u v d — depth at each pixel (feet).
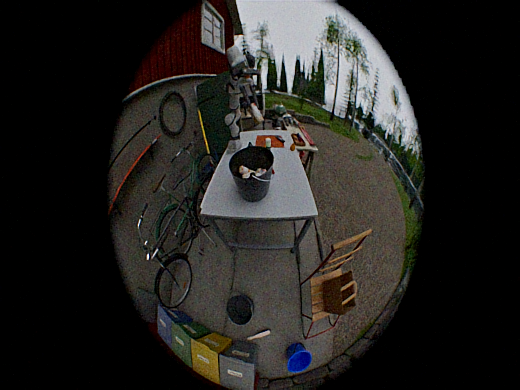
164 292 1.731
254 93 1.423
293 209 2.268
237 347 1.349
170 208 2.983
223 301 2.778
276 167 3.196
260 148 2.533
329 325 1.795
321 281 2.241
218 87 4.297
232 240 4.499
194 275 3.195
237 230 4.822
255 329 2.179
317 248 4.081
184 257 2.688
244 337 1.915
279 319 2.434
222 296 2.905
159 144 2.469
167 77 1.554
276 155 3.629
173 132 3.178
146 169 1.827
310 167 5.482
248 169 2.649
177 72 2.071
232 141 3.752
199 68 3.720
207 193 2.630
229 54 0.923
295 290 3.112
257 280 3.453
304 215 2.158
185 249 3.878
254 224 5.027
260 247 3.645
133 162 1.024
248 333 2.048
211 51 4.081
